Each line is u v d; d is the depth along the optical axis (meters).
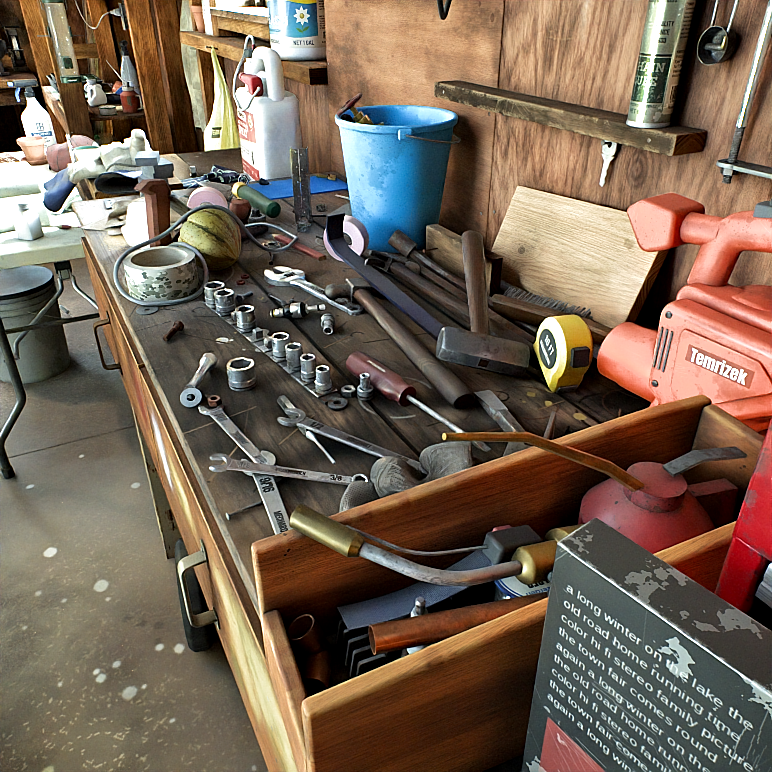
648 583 0.265
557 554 0.286
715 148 0.730
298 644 0.411
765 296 0.583
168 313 0.929
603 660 0.284
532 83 0.953
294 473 0.610
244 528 0.565
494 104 0.965
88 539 1.887
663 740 0.272
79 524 1.939
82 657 1.563
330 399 0.731
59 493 2.055
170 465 0.853
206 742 1.390
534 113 0.896
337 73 1.487
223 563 0.622
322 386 0.732
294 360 0.773
